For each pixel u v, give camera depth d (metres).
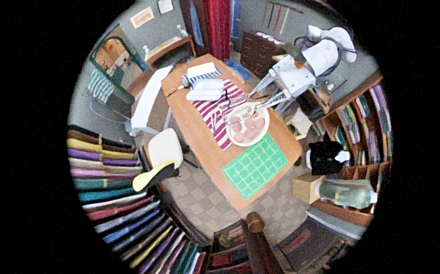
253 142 0.461
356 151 0.596
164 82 0.661
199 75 0.667
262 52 1.131
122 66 1.859
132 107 1.596
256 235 0.844
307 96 1.348
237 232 0.885
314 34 0.129
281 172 0.508
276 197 1.240
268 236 0.955
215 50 1.242
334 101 0.852
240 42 1.658
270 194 1.255
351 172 0.605
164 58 1.403
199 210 1.174
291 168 1.351
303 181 1.019
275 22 0.671
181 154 0.915
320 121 1.220
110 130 0.725
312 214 0.921
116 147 0.553
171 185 1.250
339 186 0.445
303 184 1.009
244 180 0.495
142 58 0.959
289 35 0.737
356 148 0.608
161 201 1.159
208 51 1.227
